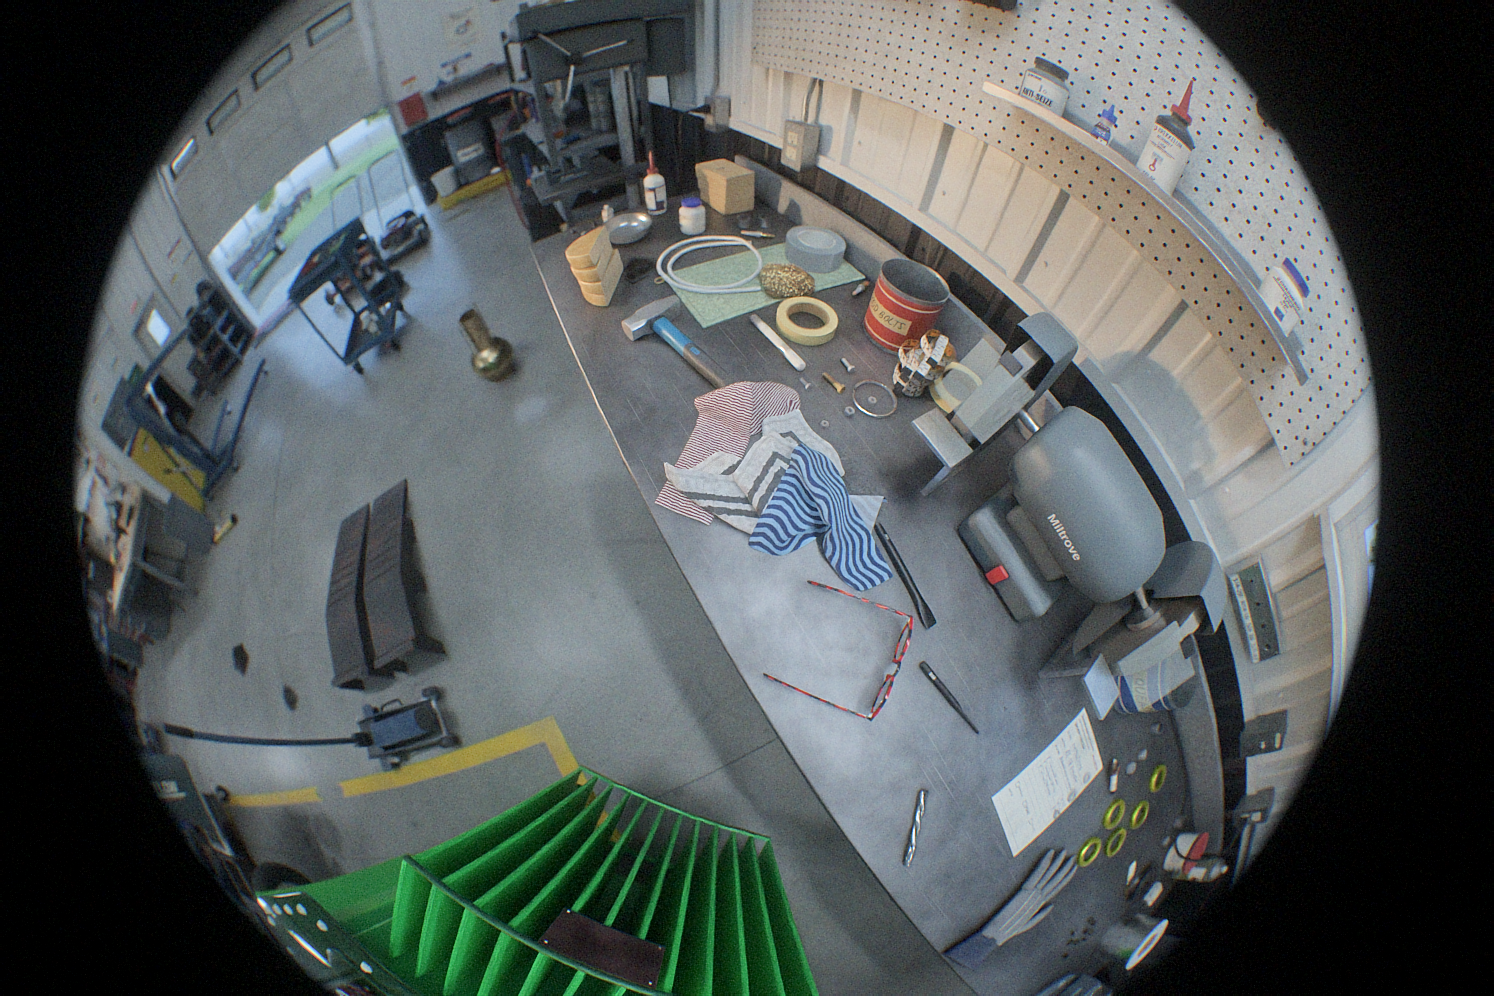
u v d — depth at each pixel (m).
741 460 0.542
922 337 0.572
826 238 0.780
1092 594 0.328
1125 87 0.118
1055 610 0.460
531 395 1.754
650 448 0.580
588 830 0.691
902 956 0.620
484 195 3.073
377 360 1.944
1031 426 0.406
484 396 1.761
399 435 1.665
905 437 0.594
